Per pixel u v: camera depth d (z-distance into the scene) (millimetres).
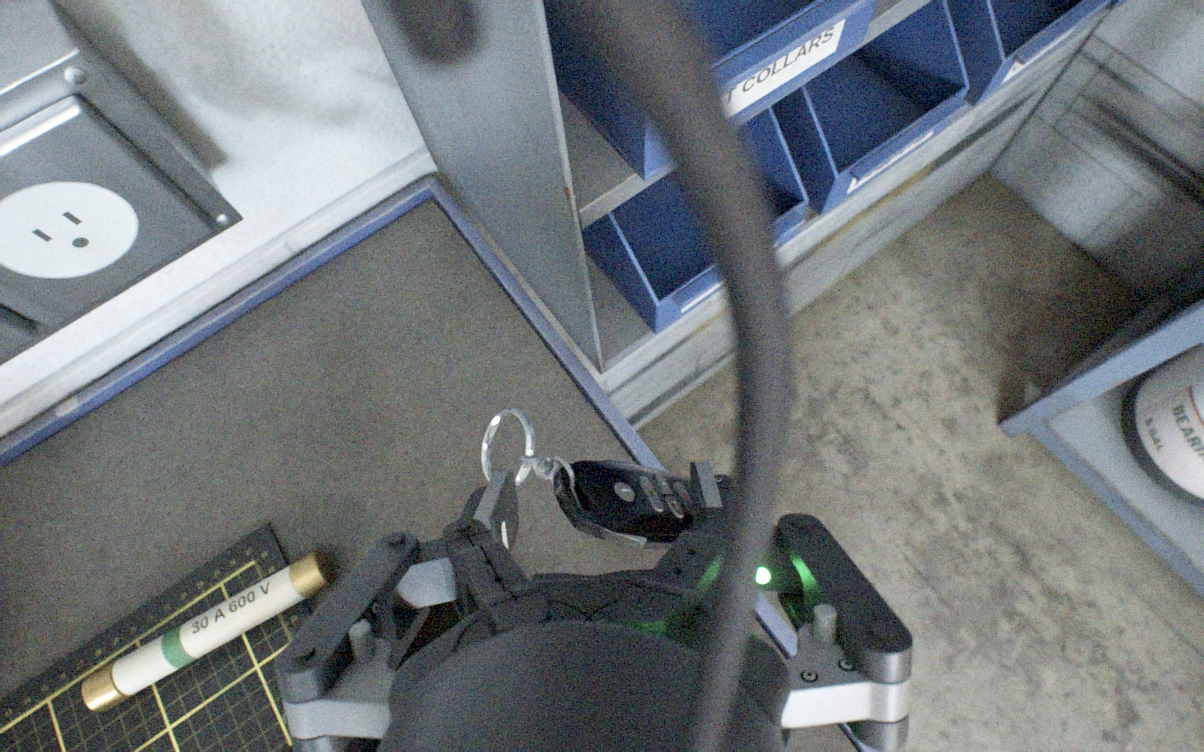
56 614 367
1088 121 1301
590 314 313
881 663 135
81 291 292
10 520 390
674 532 228
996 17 449
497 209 353
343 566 366
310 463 390
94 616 365
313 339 421
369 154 413
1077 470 1226
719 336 1231
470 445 388
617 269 368
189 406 410
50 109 236
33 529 387
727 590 63
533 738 88
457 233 444
